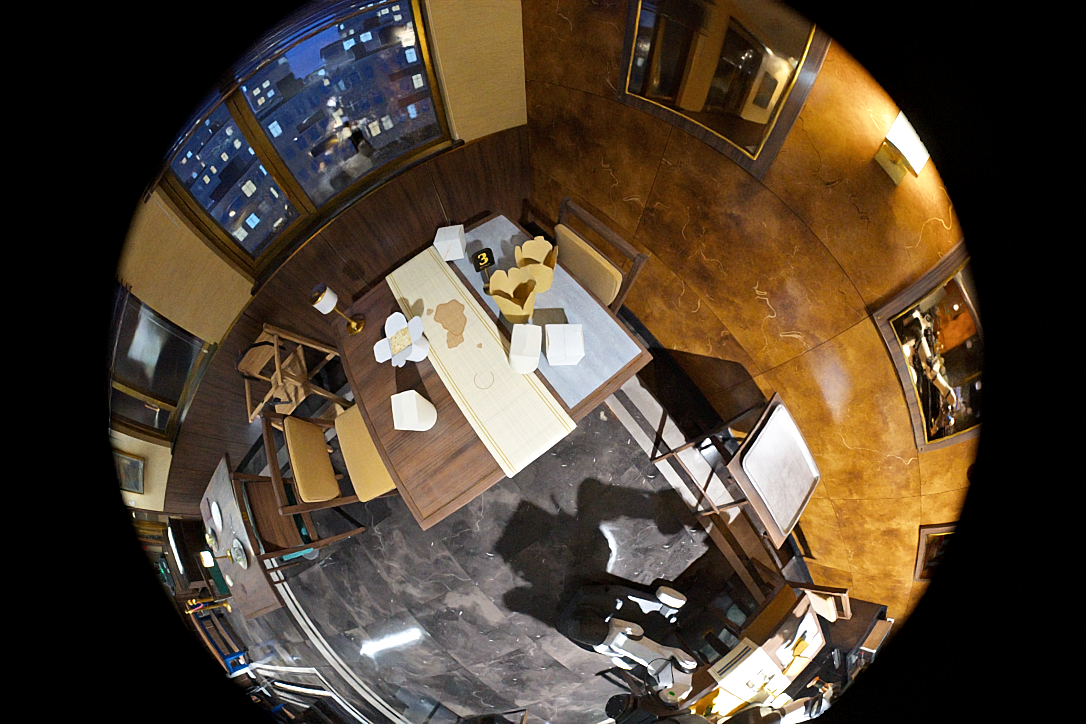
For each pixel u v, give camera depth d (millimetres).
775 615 595
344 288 1194
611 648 770
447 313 830
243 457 1196
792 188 383
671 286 1133
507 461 683
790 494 622
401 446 695
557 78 669
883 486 346
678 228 875
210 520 464
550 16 352
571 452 1404
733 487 1298
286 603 868
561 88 710
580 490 1337
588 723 656
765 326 776
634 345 787
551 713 730
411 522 1264
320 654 711
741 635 611
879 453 380
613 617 946
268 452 549
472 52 516
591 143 882
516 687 853
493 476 673
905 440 247
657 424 1444
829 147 191
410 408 610
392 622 1004
